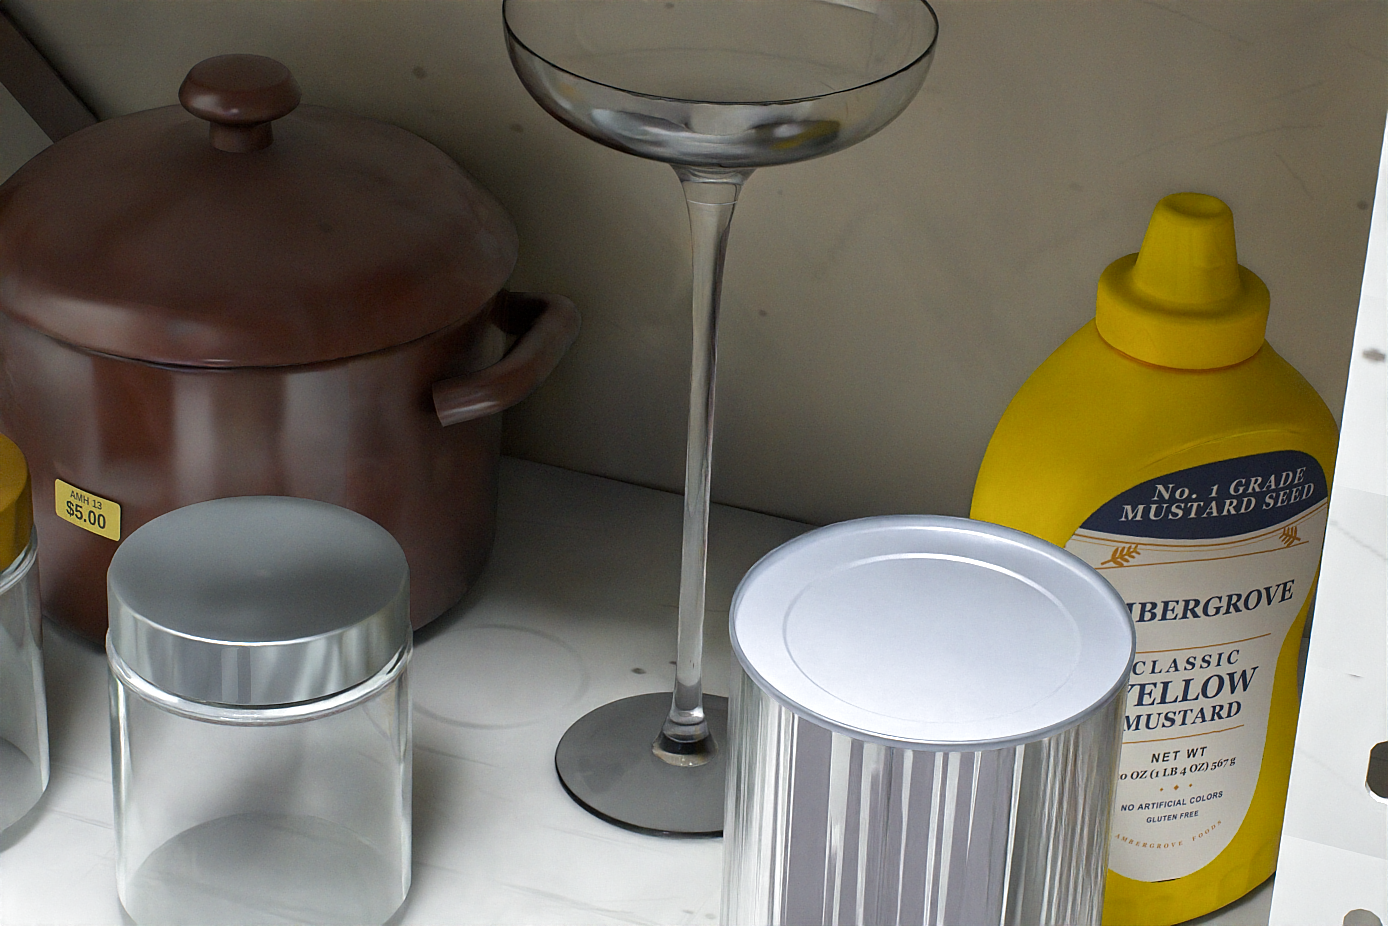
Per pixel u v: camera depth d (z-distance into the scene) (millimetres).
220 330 926
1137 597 843
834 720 719
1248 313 823
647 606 1027
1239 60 962
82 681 979
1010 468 837
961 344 1032
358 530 866
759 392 1065
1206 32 962
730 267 1049
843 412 1057
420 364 952
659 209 1050
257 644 817
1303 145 966
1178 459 825
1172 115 976
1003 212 1008
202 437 938
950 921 738
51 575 981
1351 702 663
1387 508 642
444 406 954
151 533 860
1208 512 837
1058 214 1002
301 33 1069
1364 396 634
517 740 962
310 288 934
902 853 729
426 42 1054
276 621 827
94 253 940
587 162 1052
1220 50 963
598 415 1090
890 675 740
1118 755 752
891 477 1061
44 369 946
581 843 921
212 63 967
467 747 958
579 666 997
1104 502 827
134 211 951
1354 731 665
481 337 973
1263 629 866
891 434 1054
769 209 1036
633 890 903
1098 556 835
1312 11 948
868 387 1050
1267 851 906
